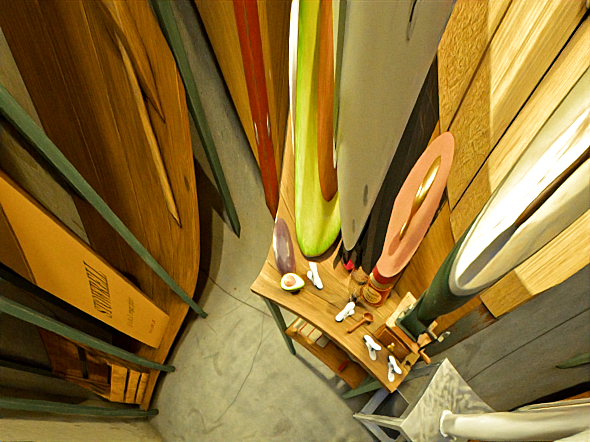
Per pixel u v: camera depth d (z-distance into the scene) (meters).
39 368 0.943
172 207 0.733
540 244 0.159
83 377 1.029
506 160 0.233
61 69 0.733
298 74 0.114
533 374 0.931
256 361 1.146
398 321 0.265
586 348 0.898
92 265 0.697
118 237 0.818
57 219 0.720
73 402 1.058
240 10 0.655
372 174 0.082
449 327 0.313
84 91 0.732
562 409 0.240
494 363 0.915
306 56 0.112
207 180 0.844
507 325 0.864
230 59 0.722
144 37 0.681
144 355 1.001
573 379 0.938
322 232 0.129
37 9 0.718
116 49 0.698
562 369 0.924
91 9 0.694
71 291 0.707
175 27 0.668
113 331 0.956
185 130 0.701
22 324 0.894
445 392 0.410
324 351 0.734
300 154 0.119
